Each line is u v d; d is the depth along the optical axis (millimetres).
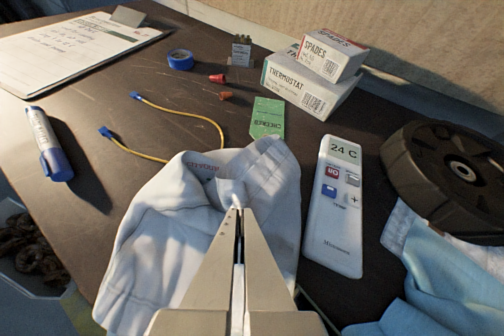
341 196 182
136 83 292
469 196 178
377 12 252
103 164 199
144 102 267
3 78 263
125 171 197
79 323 718
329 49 236
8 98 246
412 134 218
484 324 130
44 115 220
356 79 268
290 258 141
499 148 212
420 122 227
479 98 244
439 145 220
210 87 304
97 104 255
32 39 336
